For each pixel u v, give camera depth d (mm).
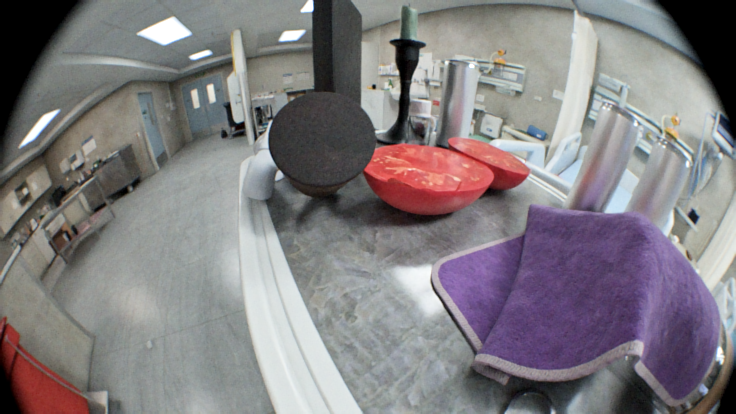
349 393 83
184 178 2647
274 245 151
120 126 2040
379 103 3391
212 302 1100
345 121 123
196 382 738
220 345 912
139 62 1287
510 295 107
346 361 93
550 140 1569
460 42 1855
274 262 139
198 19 1171
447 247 151
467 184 145
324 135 121
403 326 107
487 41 1544
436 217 178
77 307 766
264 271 136
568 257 91
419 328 106
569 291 78
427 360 94
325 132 121
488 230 168
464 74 235
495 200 208
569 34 698
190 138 5231
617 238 58
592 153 139
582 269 76
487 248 148
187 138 5164
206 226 1657
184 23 1076
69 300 767
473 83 245
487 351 83
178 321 969
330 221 171
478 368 85
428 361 93
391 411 76
